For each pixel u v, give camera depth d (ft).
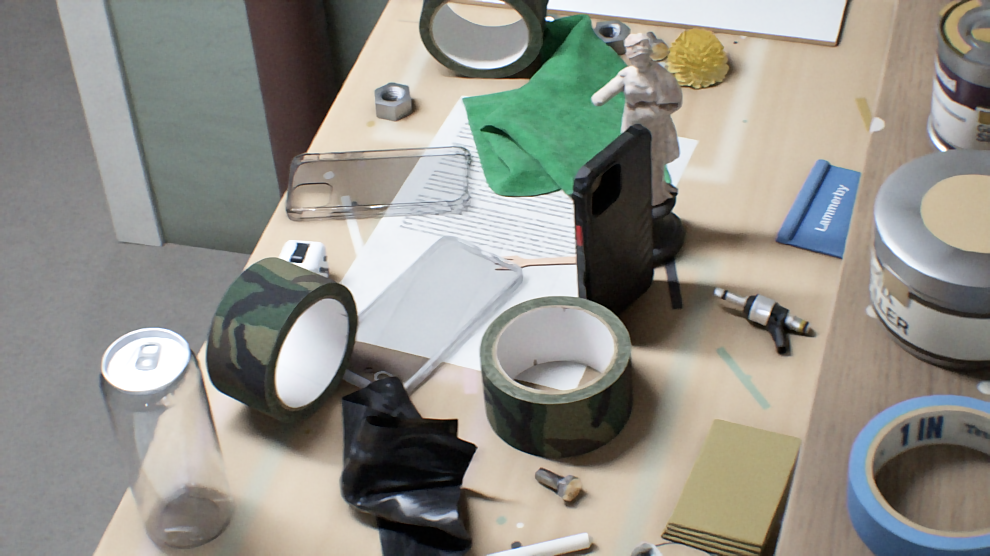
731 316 4.731
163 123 8.302
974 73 3.410
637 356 4.656
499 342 4.488
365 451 4.263
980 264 3.081
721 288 4.710
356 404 4.435
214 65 7.994
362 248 5.014
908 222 3.167
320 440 4.533
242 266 8.651
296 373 4.642
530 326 4.565
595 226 4.485
